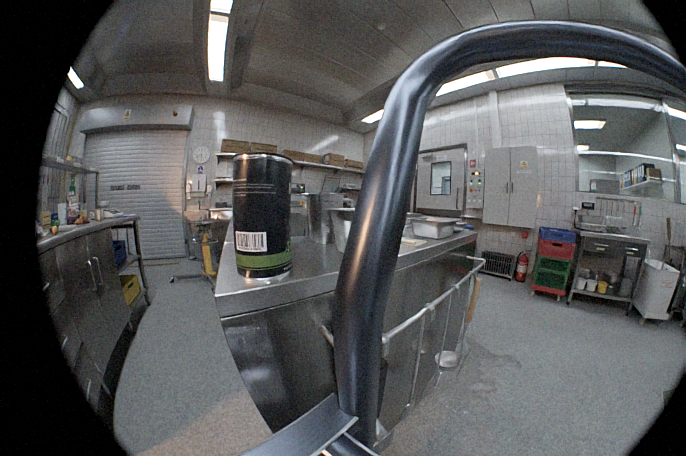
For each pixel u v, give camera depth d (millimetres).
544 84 1719
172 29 709
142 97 1275
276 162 225
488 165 2401
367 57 2211
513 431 404
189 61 1421
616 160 2279
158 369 439
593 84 1164
